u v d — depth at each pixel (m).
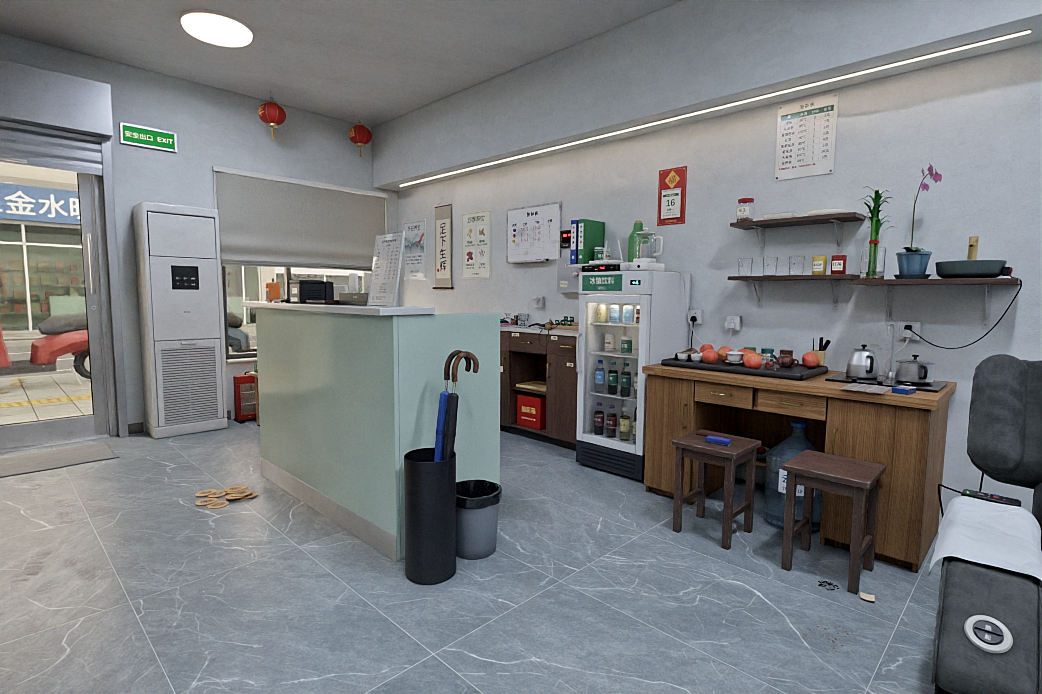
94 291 3.929
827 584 2.064
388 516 2.226
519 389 4.140
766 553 2.309
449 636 1.728
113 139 3.944
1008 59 2.319
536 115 3.849
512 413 4.221
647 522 2.614
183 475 3.218
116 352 3.978
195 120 4.307
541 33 3.431
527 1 3.058
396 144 5.116
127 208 4.033
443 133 4.606
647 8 3.120
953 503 1.540
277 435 3.028
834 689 1.510
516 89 3.972
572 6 3.107
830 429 2.324
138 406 4.172
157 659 1.606
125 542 2.352
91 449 3.710
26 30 3.458
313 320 2.613
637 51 3.248
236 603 1.899
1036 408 1.576
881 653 1.666
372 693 1.478
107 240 3.893
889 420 2.170
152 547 2.309
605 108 3.434
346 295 2.462
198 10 3.172
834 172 2.809
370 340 2.243
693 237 3.379
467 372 2.403
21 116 3.444
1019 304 2.341
